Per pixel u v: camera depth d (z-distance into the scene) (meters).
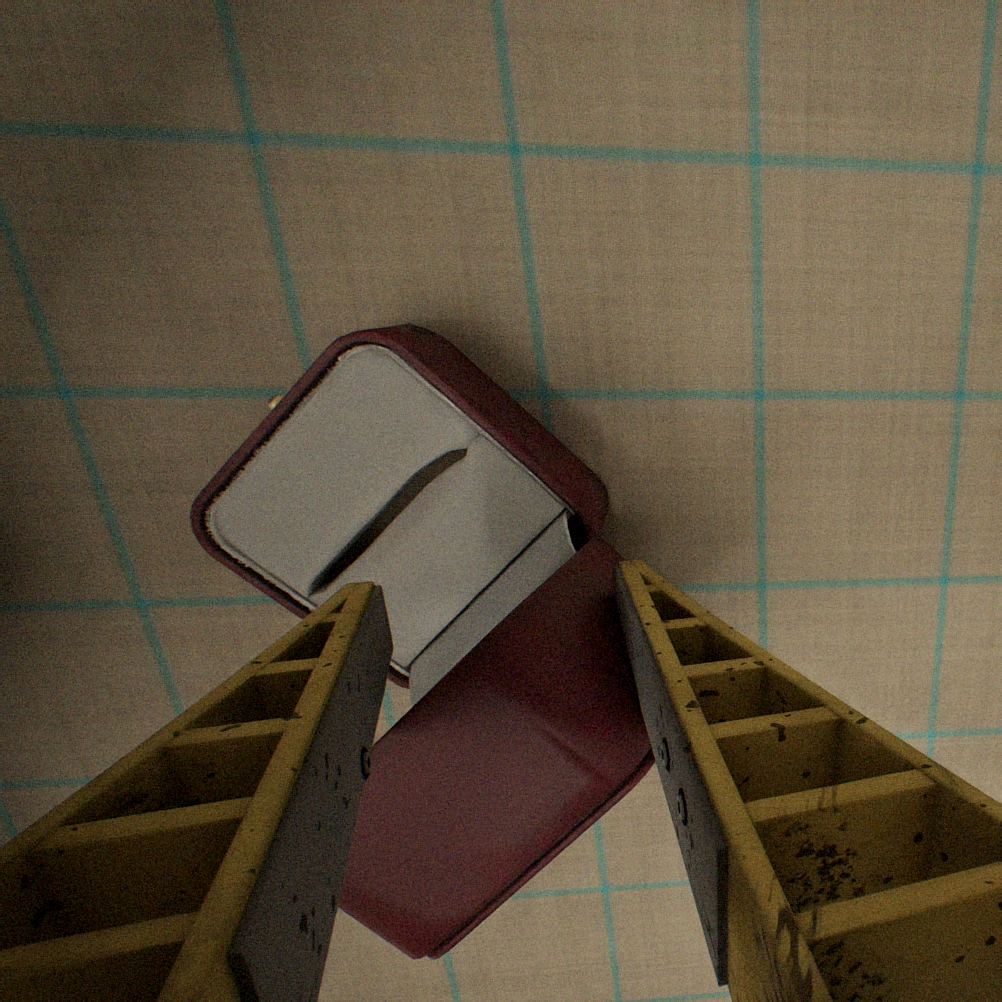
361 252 0.160
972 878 0.068
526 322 0.170
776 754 0.091
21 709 0.189
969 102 0.164
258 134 0.150
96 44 0.142
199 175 0.152
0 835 0.201
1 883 0.064
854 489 0.194
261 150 0.151
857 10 0.155
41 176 0.149
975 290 0.179
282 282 0.161
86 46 0.142
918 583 0.207
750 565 0.199
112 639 0.185
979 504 0.200
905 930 0.065
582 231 0.164
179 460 0.171
